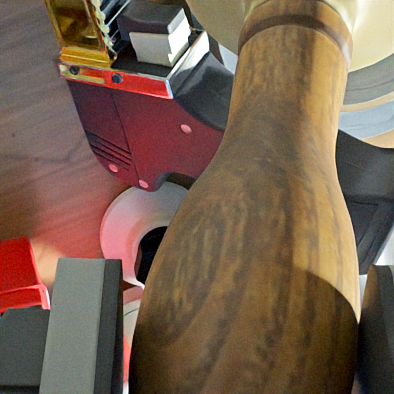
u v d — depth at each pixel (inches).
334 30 6.46
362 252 16.53
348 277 5.12
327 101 6.09
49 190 18.88
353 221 16.11
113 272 4.64
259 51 6.28
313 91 6.04
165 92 16.04
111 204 19.06
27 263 17.98
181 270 4.95
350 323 4.98
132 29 16.00
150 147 17.18
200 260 4.93
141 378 4.76
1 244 18.78
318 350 4.71
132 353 4.97
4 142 18.41
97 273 4.63
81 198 19.07
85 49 16.48
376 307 4.67
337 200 5.44
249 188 5.22
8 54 17.91
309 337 4.71
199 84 16.39
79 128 18.62
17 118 18.32
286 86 6.01
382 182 15.75
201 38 16.44
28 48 17.95
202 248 4.98
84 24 17.06
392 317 4.50
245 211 5.09
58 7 16.42
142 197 18.85
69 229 19.22
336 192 5.50
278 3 6.51
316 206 5.23
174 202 18.93
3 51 17.88
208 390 4.51
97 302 4.51
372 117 17.76
